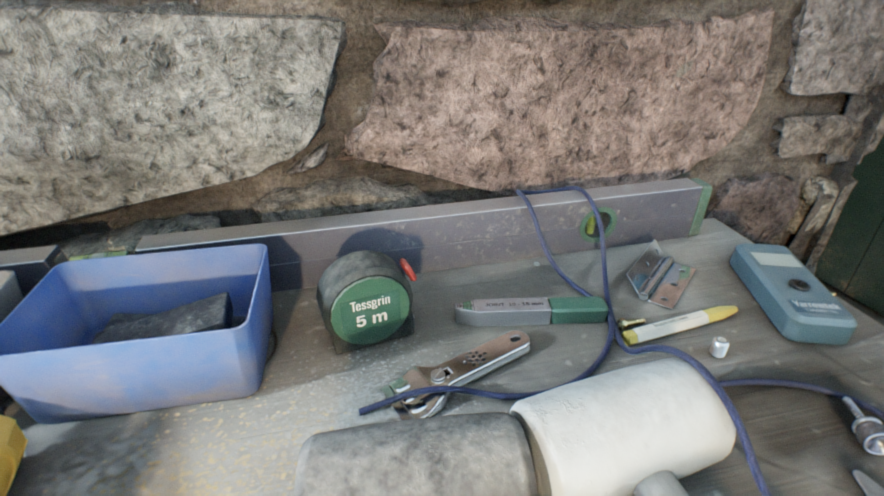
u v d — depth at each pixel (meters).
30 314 0.333
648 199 0.494
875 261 1.590
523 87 0.474
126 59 0.401
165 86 0.416
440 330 0.403
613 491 0.243
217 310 0.362
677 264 0.484
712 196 0.622
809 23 0.513
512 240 0.482
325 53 0.432
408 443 0.235
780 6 0.508
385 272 0.357
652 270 0.465
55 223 0.457
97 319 0.396
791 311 0.382
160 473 0.292
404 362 0.371
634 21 0.485
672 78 0.516
